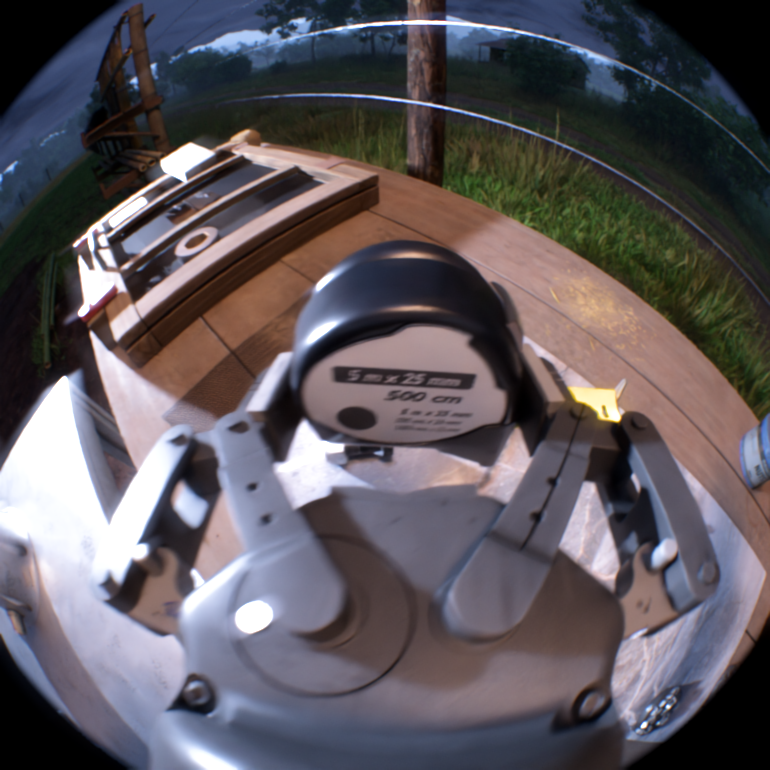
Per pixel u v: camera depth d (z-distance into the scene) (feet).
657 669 0.397
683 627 0.454
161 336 1.085
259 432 0.296
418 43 1.439
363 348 0.261
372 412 0.323
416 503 0.205
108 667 0.389
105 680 0.353
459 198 1.593
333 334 0.253
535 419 0.299
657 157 12.560
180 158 1.773
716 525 0.618
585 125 13.825
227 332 1.142
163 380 1.045
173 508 0.227
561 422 0.245
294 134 9.687
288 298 1.213
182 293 1.059
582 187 7.467
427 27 1.284
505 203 5.991
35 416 0.831
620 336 1.075
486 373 0.277
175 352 1.109
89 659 0.380
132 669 0.414
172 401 0.997
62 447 0.764
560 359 1.026
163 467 0.238
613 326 1.102
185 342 1.131
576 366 1.010
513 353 0.269
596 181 7.878
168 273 1.214
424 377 0.283
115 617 0.498
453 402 0.308
